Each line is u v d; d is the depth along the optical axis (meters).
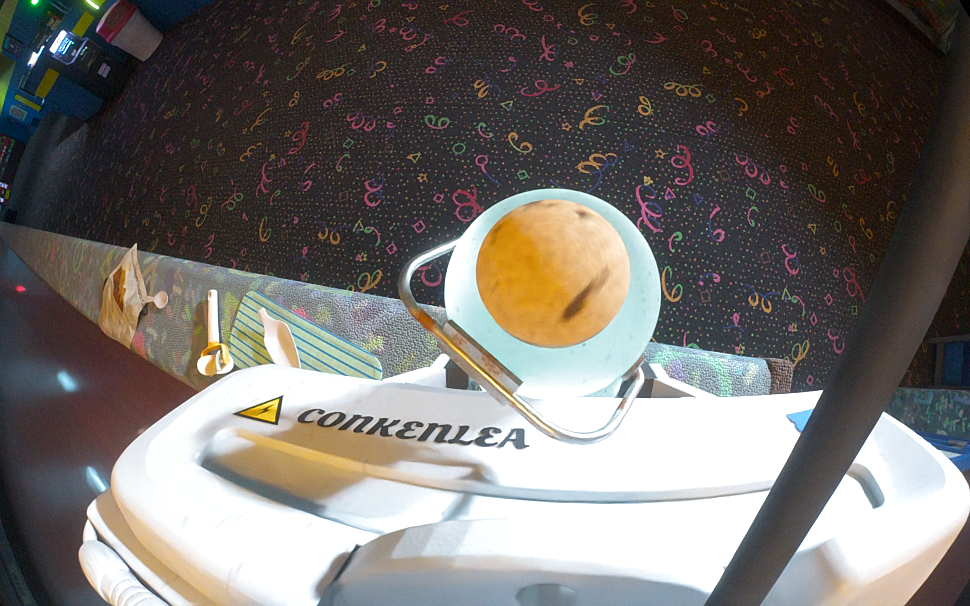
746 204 1.200
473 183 1.408
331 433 0.071
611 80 1.370
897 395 0.775
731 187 1.220
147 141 2.029
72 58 1.578
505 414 0.080
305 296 0.465
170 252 1.722
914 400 0.659
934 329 0.855
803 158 1.160
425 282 1.386
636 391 0.052
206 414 0.071
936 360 0.779
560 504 0.054
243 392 0.084
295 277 1.499
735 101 1.255
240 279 0.495
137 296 0.537
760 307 1.143
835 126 1.129
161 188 1.849
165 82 2.155
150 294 0.541
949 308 0.819
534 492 0.056
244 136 1.716
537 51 1.452
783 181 1.174
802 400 0.070
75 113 2.384
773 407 0.070
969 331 0.722
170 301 0.523
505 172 1.392
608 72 1.378
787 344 1.098
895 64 1.003
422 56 1.558
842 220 1.088
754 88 1.242
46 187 3.062
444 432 0.073
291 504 0.051
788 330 1.104
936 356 0.784
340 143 1.559
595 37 1.415
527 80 1.437
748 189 1.204
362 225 1.470
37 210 3.091
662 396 0.111
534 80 1.431
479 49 1.507
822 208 1.119
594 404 0.083
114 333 0.564
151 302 0.537
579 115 1.372
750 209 1.194
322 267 1.479
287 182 1.587
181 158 1.842
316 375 0.099
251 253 1.571
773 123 1.207
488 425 0.076
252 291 0.479
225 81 1.878
